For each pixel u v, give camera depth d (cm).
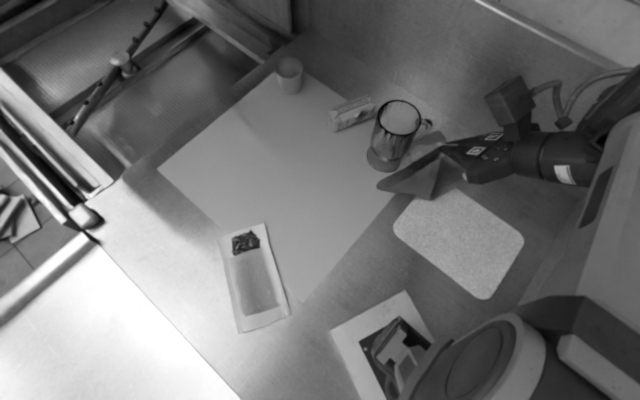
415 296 57.5
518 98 37.3
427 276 58.9
